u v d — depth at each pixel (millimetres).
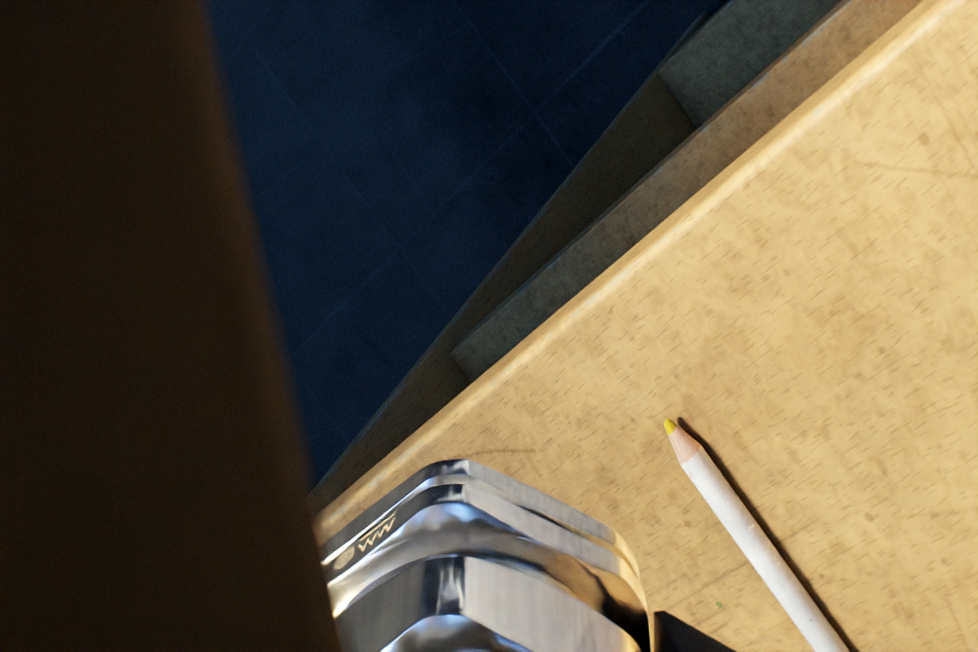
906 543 524
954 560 518
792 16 1248
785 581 547
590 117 1507
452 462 240
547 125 1534
